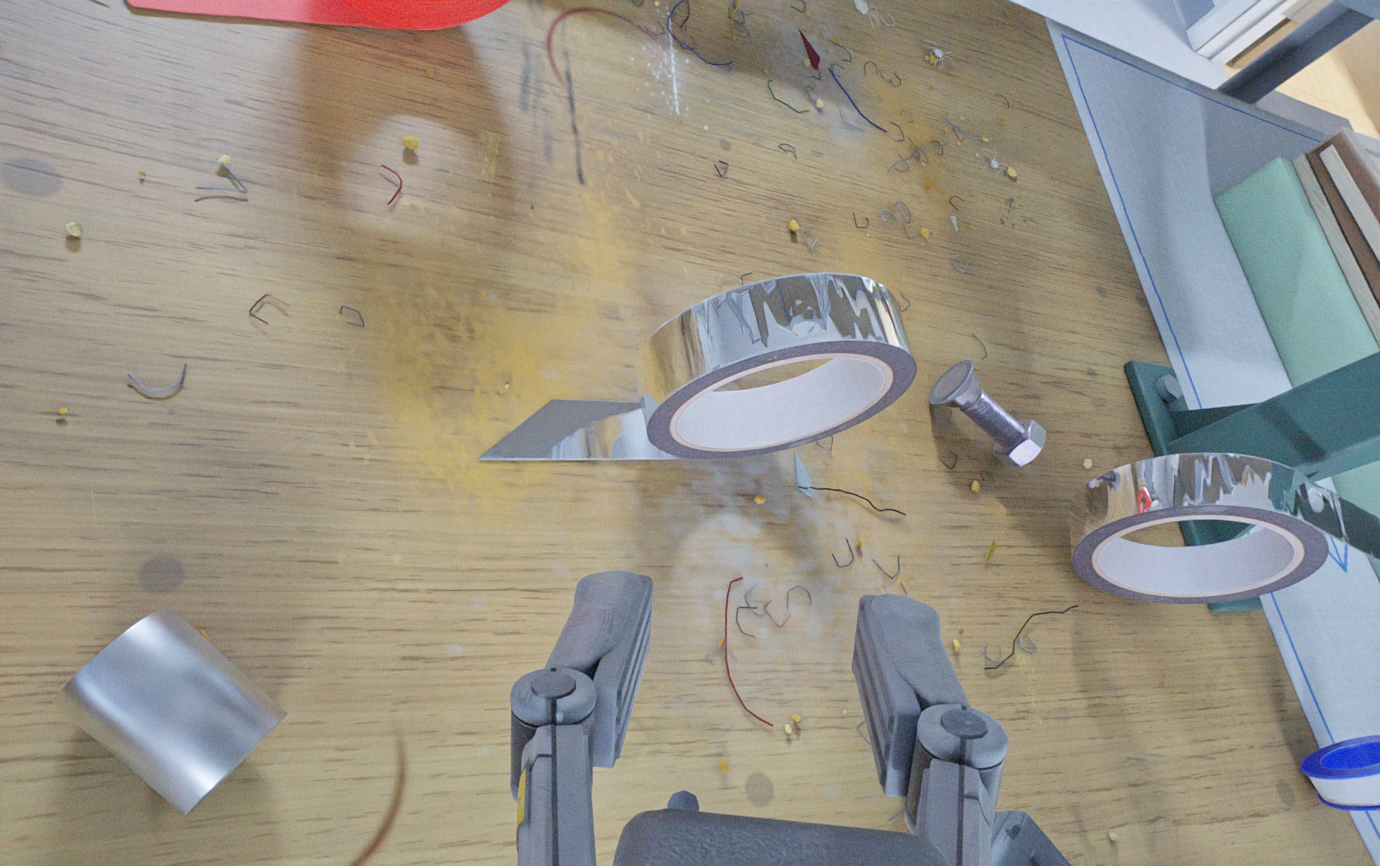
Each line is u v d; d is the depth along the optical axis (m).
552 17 0.435
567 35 0.435
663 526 0.354
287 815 0.256
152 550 0.266
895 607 0.158
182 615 0.263
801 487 0.392
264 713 0.238
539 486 0.334
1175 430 0.543
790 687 0.353
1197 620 0.495
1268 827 0.456
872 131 0.527
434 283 0.346
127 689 0.223
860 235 0.485
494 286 0.359
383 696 0.281
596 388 0.364
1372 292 0.625
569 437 0.347
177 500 0.274
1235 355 0.630
